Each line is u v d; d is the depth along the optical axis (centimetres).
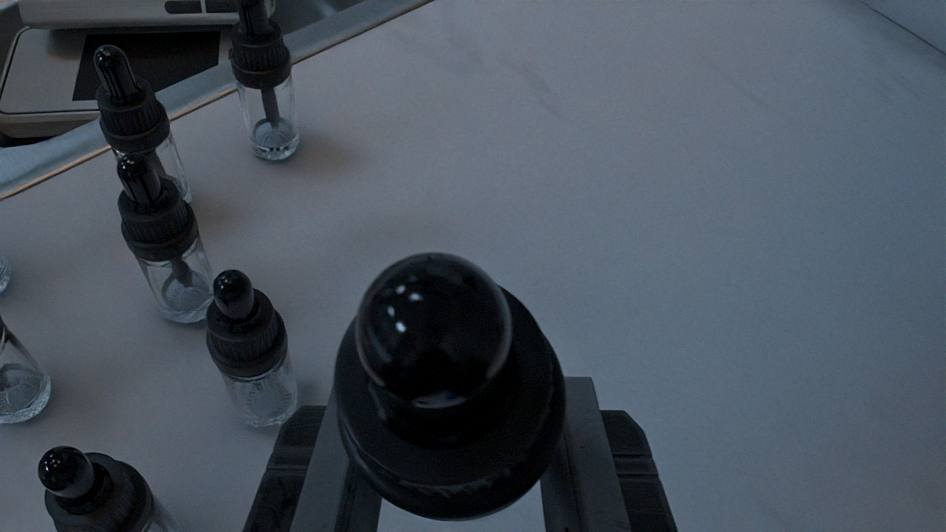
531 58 42.5
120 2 55.6
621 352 32.1
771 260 35.8
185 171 35.4
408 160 37.2
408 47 42.0
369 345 5.1
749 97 42.5
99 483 19.4
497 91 40.7
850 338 33.7
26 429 27.7
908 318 34.6
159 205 25.1
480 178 37.0
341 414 6.8
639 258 35.1
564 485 9.3
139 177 23.8
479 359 5.1
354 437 6.8
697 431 30.3
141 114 28.2
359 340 5.3
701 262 35.3
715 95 42.3
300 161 36.5
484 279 5.2
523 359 7.0
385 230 34.6
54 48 59.2
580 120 40.0
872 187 39.4
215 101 38.2
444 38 42.8
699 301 34.0
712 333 33.1
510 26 44.0
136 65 59.0
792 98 42.9
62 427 27.8
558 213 36.2
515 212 35.9
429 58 41.7
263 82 31.6
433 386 5.0
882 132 42.0
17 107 55.2
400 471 6.6
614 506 8.7
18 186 33.7
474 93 40.4
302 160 36.5
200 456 27.8
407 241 34.3
